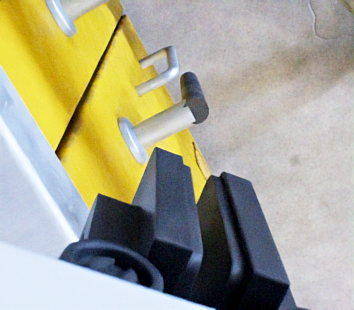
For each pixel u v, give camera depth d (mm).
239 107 1127
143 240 87
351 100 1129
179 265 80
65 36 471
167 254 79
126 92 616
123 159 458
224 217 97
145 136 503
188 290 82
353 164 1166
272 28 1087
